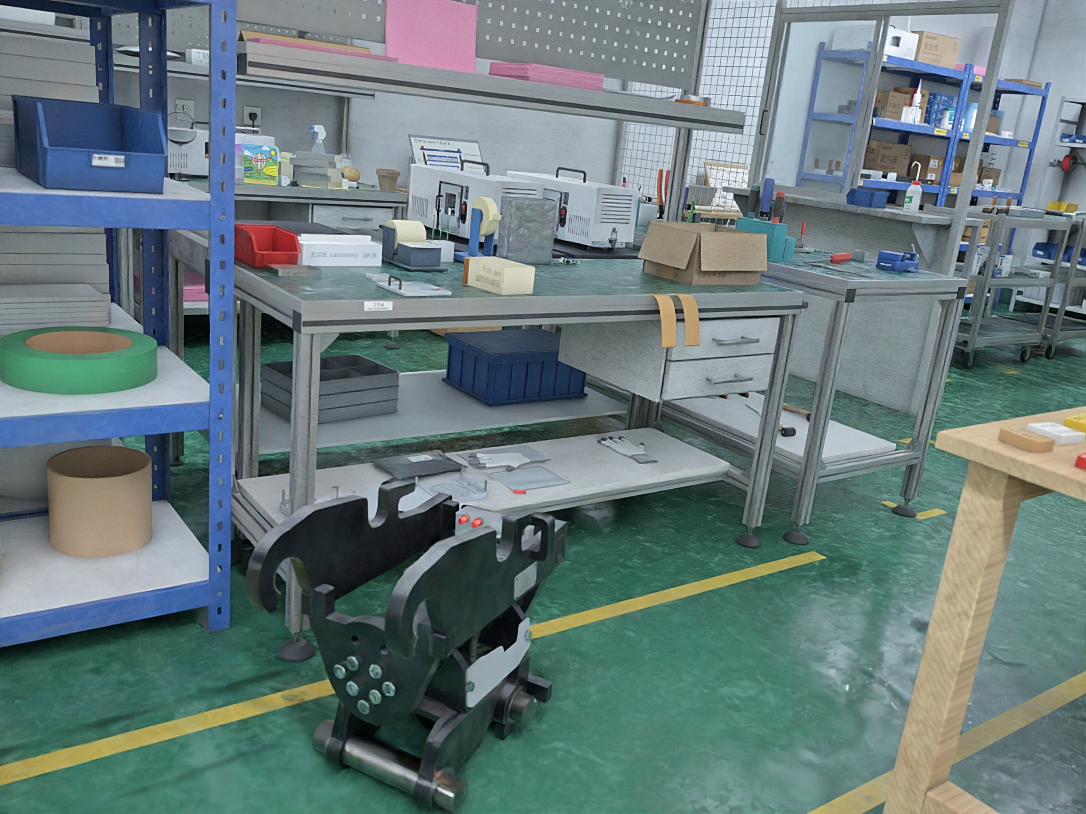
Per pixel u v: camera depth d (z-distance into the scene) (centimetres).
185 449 309.5
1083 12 803.3
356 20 221.5
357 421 275.4
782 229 290.3
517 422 291.5
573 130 580.1
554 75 234.7
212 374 190.0
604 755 180.1
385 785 165.8
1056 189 833.4
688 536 284.4
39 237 230.6
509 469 257.2
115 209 171.0
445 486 242.9
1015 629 248.3
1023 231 859.7
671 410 330.6
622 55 267.8
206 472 292.7
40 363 185.2
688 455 287.6
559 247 300.3
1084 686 223.7
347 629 152.9
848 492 336.9
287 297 183.6
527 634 180.3
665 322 228.5
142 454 220.4
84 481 202.9
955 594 140.9
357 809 159.4
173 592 199.0
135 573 203.6
